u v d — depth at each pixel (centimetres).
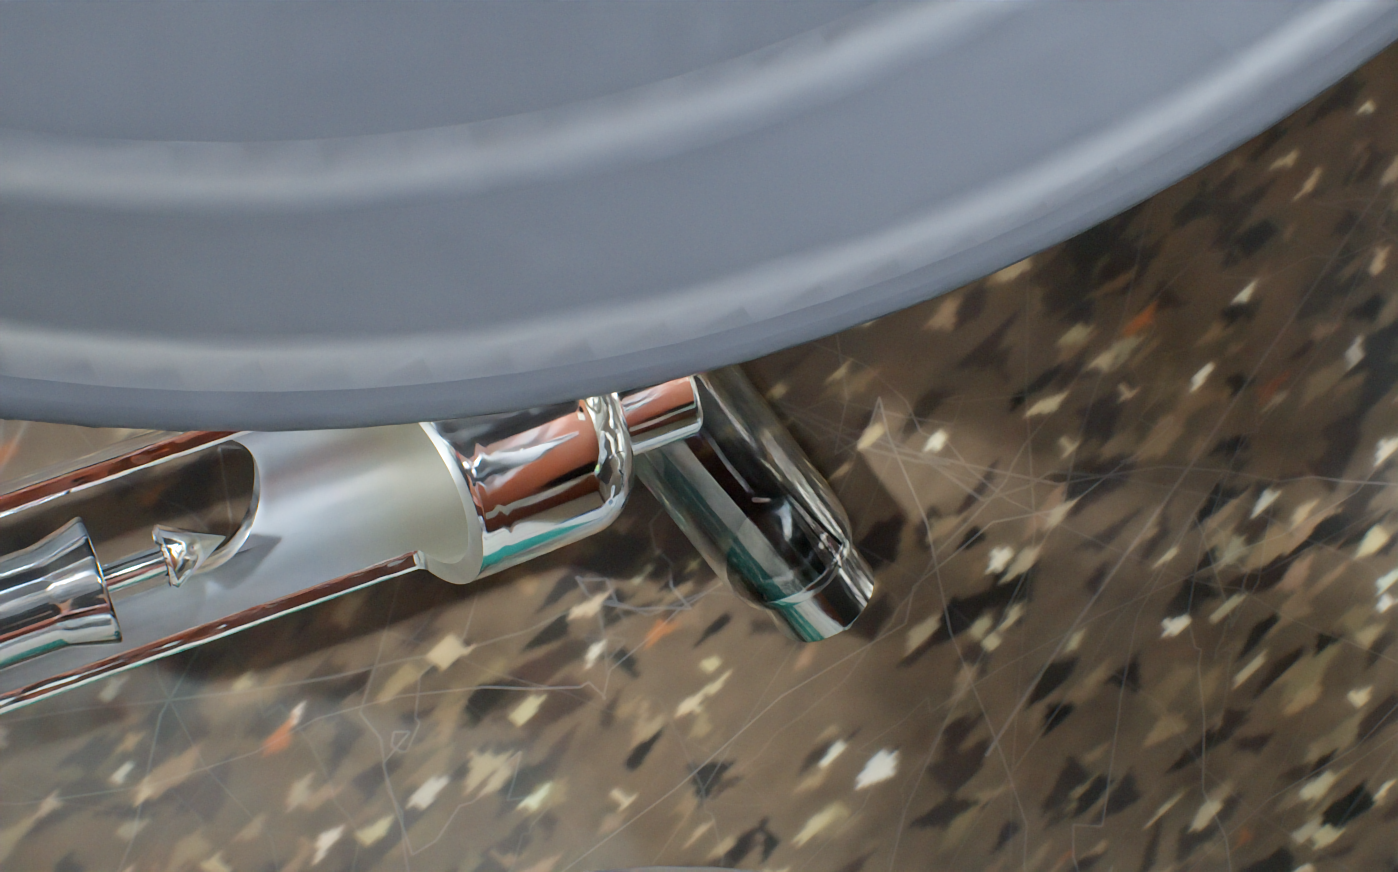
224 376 12.2
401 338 12.4
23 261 12.3
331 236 13.0
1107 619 23.2
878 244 12.9
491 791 22.0
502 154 13.5
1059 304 21.8
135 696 20.7
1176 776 24.1
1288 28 13.2
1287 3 13.3
